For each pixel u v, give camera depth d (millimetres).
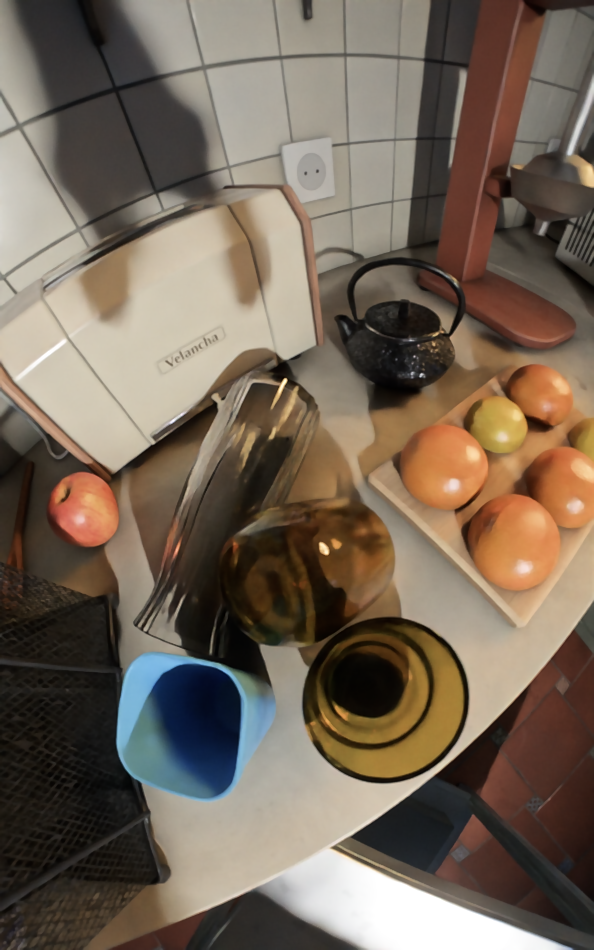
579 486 188
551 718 867
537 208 194
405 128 259
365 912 206
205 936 375
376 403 297
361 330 271
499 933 174
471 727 185
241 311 237
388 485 243
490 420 228
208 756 153
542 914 587
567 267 412
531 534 178
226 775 129
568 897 265
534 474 216
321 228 359
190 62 131
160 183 212
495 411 227
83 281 152
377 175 313
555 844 685
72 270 167
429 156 308
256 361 292
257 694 150
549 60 208
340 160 274
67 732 195
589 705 853
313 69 169
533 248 460
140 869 139
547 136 329
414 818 636
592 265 346
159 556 262
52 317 154
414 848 602
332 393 309
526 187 181
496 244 467
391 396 299
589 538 221
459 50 182
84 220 201
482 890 670
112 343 191
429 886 223
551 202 178
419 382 273
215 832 175
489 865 703
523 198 194
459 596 221
